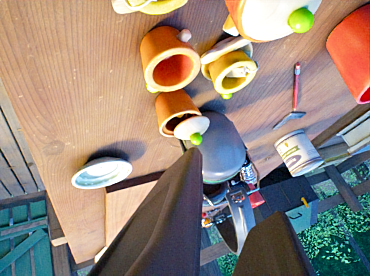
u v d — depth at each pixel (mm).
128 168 436
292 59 374
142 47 238
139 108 337
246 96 417
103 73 263
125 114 337
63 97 271
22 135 1454
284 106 510
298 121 620
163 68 260
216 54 275
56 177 413
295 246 59
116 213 646
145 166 509
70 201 519
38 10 188
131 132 381
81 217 630
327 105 599
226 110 433
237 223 349
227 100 406
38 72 233
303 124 655
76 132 331
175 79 259
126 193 546
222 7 248
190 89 343
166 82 256
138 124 369
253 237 70
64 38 215
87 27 214
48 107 275
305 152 641
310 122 662
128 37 237
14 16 186
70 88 264
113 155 421
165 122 303
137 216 53
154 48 221
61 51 224
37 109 272
